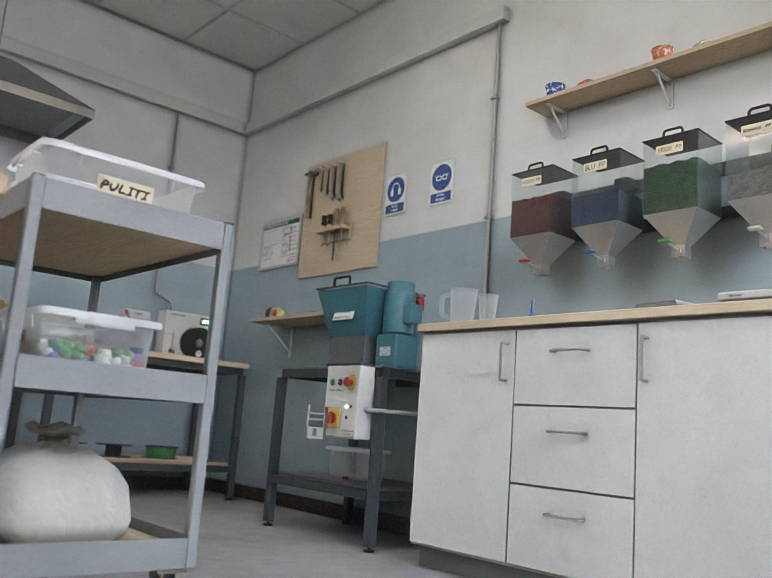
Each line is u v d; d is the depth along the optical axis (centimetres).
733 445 202.7
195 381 169.4
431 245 392.3
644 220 300.4
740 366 204.9
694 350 215.3
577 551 231.8
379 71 443.9
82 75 479.0
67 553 148.5
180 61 530.5
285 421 461.8
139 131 506.3
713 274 277.5
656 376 222.5
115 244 187.8
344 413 319.2
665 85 306.2
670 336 221.4
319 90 488.8
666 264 292.1
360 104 461.0
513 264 349.2
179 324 486.6
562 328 250.1
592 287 315.3
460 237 377.7
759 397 199.8
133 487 482.5
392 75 442.3
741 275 269.8
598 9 338.2
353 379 318.4
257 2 472.8
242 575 244.0
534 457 249.5
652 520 215.8
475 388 273.7
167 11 491.6
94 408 471.6
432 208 396.8
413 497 287.2
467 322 279.4
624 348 231.9
